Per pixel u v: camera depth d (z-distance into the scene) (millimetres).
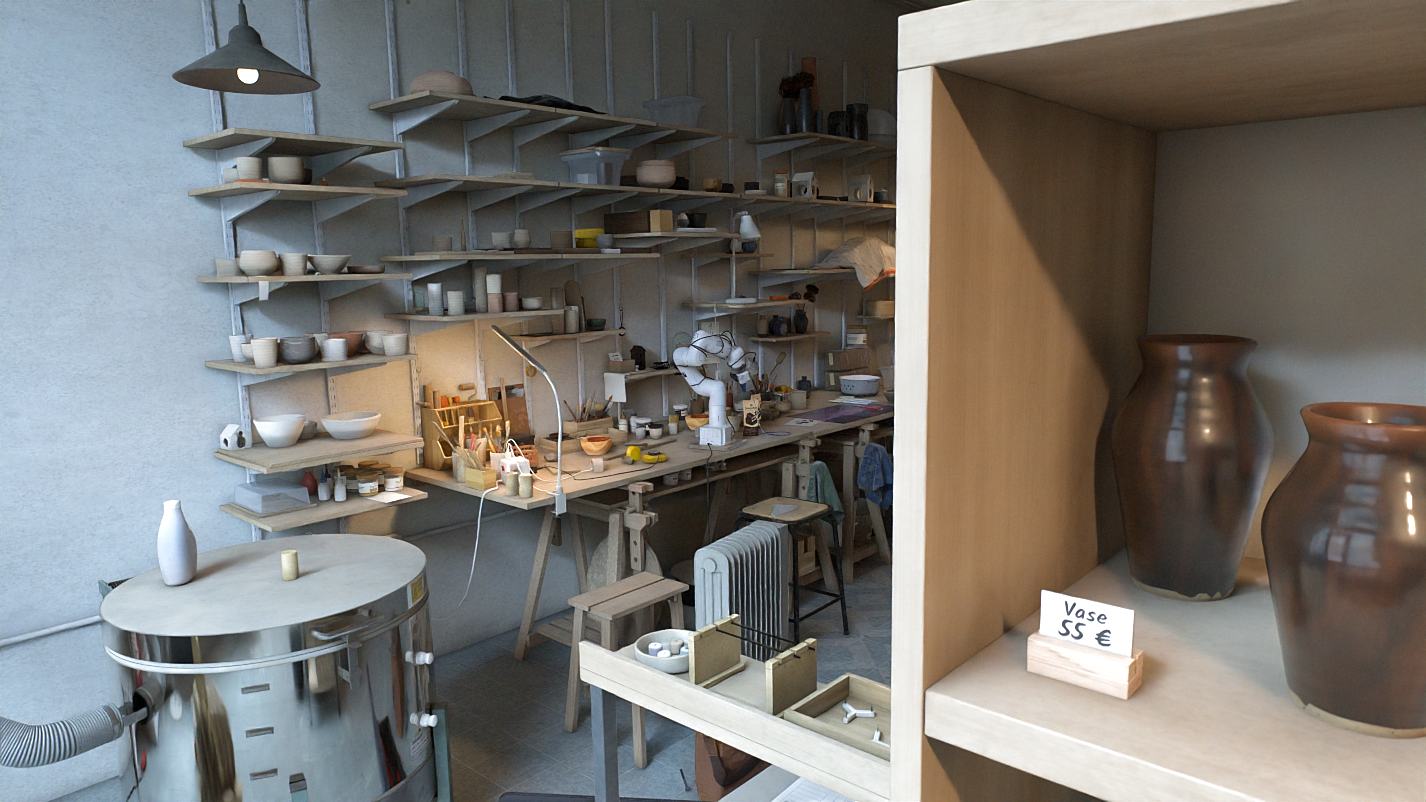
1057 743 408
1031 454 526
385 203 3610
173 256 3065
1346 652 394
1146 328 664
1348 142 574
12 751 1971
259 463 2974
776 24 5309
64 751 2035
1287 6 321
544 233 4198
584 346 4433
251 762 2163
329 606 2263
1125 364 636
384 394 3675
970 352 457
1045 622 469
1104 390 609
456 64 3791
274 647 2147
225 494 3253
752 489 5509
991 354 475
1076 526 591
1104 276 590
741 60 5109
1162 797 380
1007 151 469
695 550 5168
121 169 2932
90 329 2906
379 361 3169
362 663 2285
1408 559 371
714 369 5158
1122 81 453
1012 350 494
